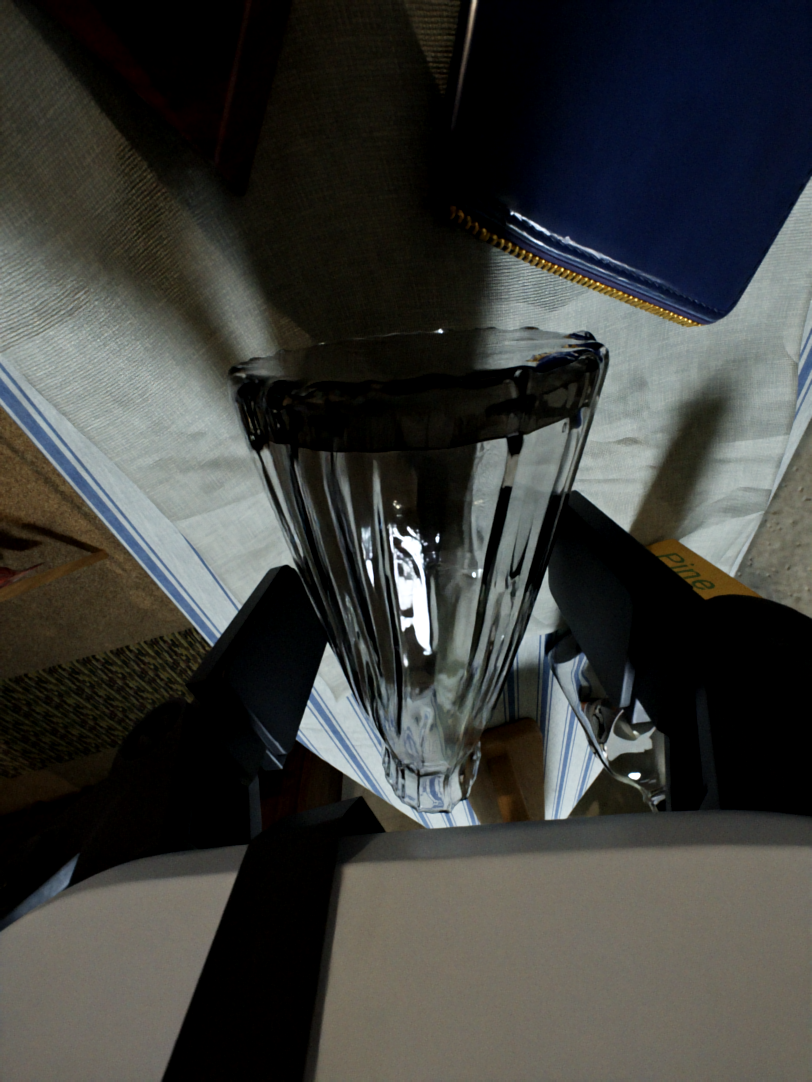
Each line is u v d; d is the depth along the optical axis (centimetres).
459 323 10.5
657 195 7.9
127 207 8.1
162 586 14.5
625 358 11.8
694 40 6.6
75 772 165.0
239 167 7.4
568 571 7.1
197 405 10.7
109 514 12.3
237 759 5.9
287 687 7.6
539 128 7.0
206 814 5.7
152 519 12.6
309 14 7.0
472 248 9.5
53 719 140.5
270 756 6.9
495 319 10.6
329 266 9.3
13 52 6.7
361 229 8.9
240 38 5.9
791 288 11.3
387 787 29.2
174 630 123.8
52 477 88.6
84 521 96.3
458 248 9.5
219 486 12.2
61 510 93.7
